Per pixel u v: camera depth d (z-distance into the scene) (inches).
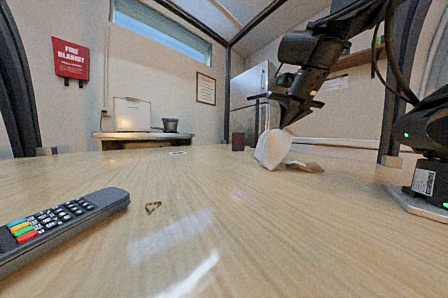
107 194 4.16
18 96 11.23
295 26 49.29
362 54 29.02
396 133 5.13
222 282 2.17
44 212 2.74
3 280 1.97
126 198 4.19
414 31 9.77
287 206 4.93
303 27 46.64
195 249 2.92
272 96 8.59
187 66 50.08
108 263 2.29
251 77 43.30
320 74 6.80
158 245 2.95
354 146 23.62
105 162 11.24
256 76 41.36
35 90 22.09
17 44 11.35
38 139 12.88
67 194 4.86
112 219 3.71
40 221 2.51
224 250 2.93
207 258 2.69
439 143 3.55
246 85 45.67
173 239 3.19
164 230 3.50
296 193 6.08
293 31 7.06
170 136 30.35
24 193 4.67
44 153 12.95
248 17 46.65
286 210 4.66
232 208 4.82
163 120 37.94
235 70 72.82
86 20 26.04
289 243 3.11
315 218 4.10
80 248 2.52
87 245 2.63
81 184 6.03
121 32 32.00
